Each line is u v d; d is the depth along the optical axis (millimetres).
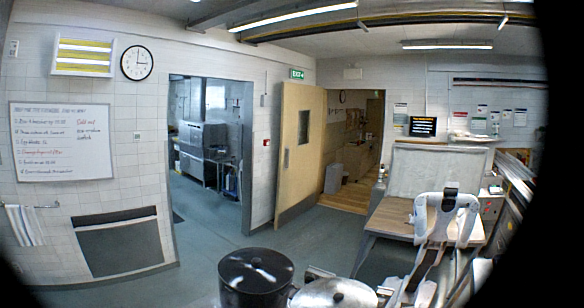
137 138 1719
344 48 2918
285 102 2921
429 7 1213
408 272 1467
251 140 2747
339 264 1970
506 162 1552
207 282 1726
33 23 1002
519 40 965
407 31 1839
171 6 1673
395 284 1086
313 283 663
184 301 1383
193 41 2078
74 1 1252
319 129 3647
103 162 1494
